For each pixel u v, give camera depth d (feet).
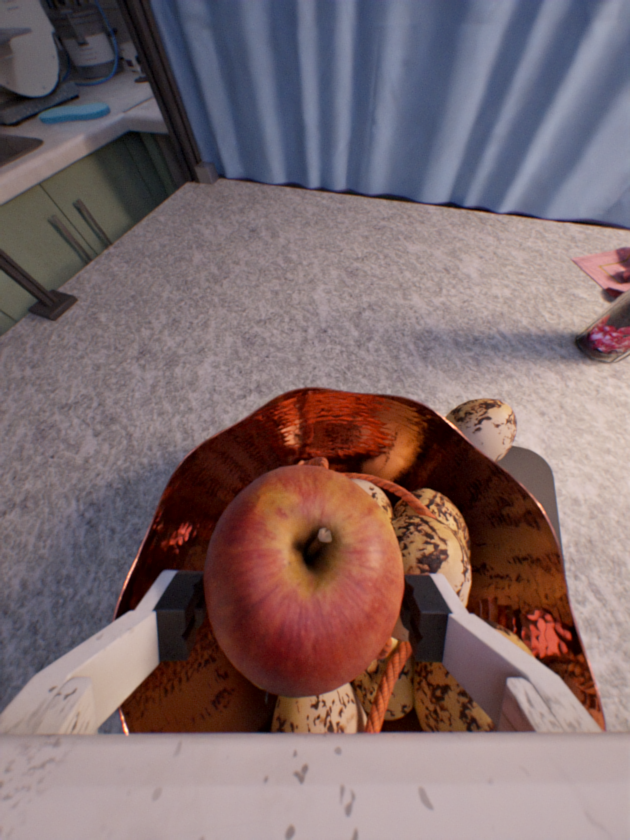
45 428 1.220
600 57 1.231
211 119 1.987
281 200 2.083
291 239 1.822
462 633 0.243
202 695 0.634
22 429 1.225
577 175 1.537
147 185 3.211
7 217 2.256
